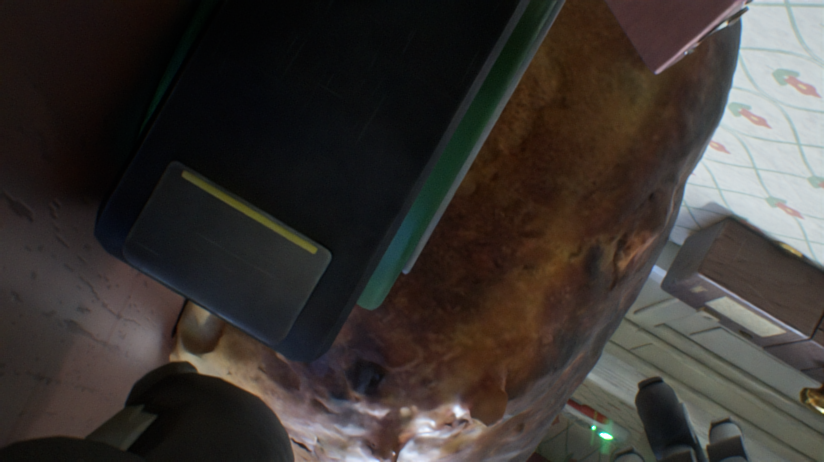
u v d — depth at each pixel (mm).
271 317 238
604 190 482
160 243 237
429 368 469
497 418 467
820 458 2450
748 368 2110
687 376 2417
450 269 471
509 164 481
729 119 1244
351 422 481
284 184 238
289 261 238
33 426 332
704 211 1522
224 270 237
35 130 198
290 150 238
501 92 251
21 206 213
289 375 481
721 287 1486
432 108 240
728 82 510
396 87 240
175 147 238
